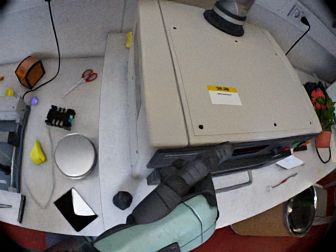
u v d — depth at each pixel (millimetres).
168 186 135
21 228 824
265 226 905
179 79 276
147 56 282
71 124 619
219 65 319
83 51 755
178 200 128
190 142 232
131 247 99
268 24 705
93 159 519
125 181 442
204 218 120
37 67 610
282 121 300
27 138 539
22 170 480
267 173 559
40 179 492
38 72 633
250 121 274
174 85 266
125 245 99
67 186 515
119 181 438
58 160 483
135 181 449
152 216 117
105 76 576
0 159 438
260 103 302
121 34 696
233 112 273
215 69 310
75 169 488
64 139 519
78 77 720
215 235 1215
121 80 584
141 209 123
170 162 284
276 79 362
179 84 272
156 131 225
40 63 616
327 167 678
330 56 890
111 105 532
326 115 614
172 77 273
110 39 667
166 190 131
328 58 915
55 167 531
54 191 491
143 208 123
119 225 117
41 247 814
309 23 578
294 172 594
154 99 246
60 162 483
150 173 390
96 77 740
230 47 363
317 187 1401
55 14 527
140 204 128
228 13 359
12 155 445
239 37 406
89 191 530
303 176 599
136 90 334
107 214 388
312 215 781
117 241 102
